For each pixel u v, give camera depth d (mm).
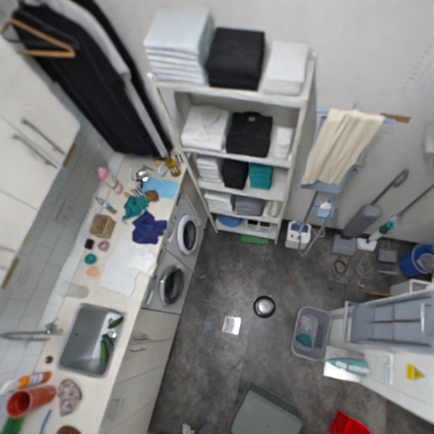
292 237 2228
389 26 852
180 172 1638
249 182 1665
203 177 1631
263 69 968
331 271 2379
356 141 1030
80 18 871
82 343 1463
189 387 2102
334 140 1033
